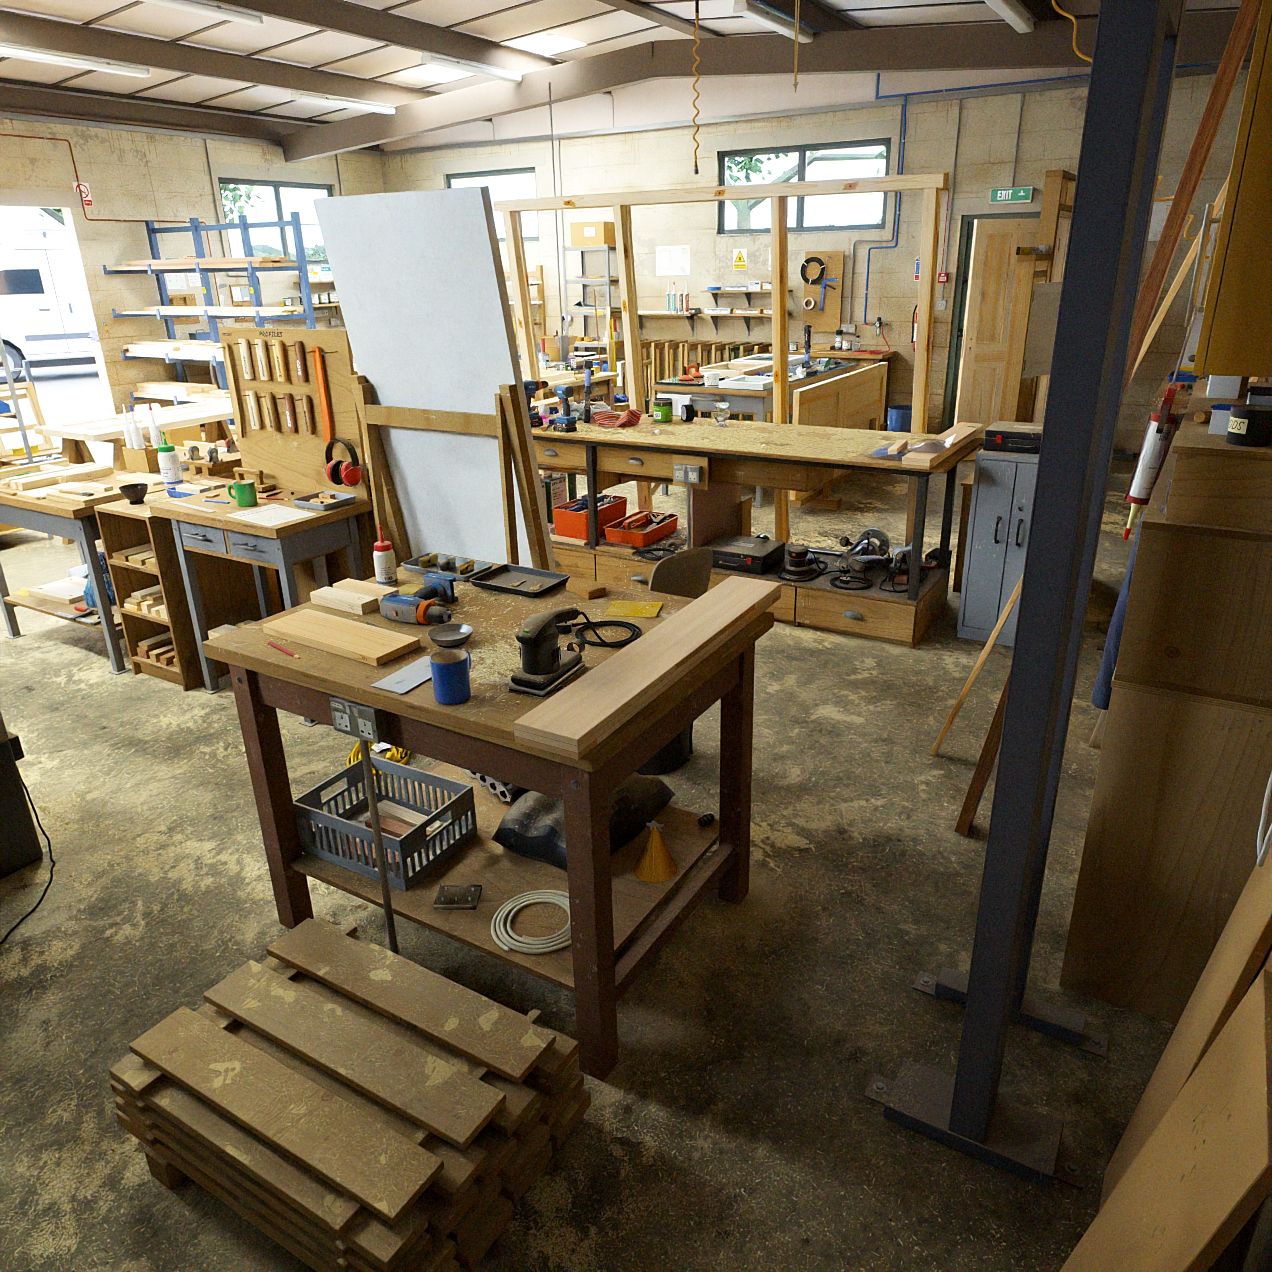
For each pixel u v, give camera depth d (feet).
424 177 37.552
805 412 21.524
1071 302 4.421
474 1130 5.596
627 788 8.663
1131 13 3.961
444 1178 5.435
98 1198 6.223
